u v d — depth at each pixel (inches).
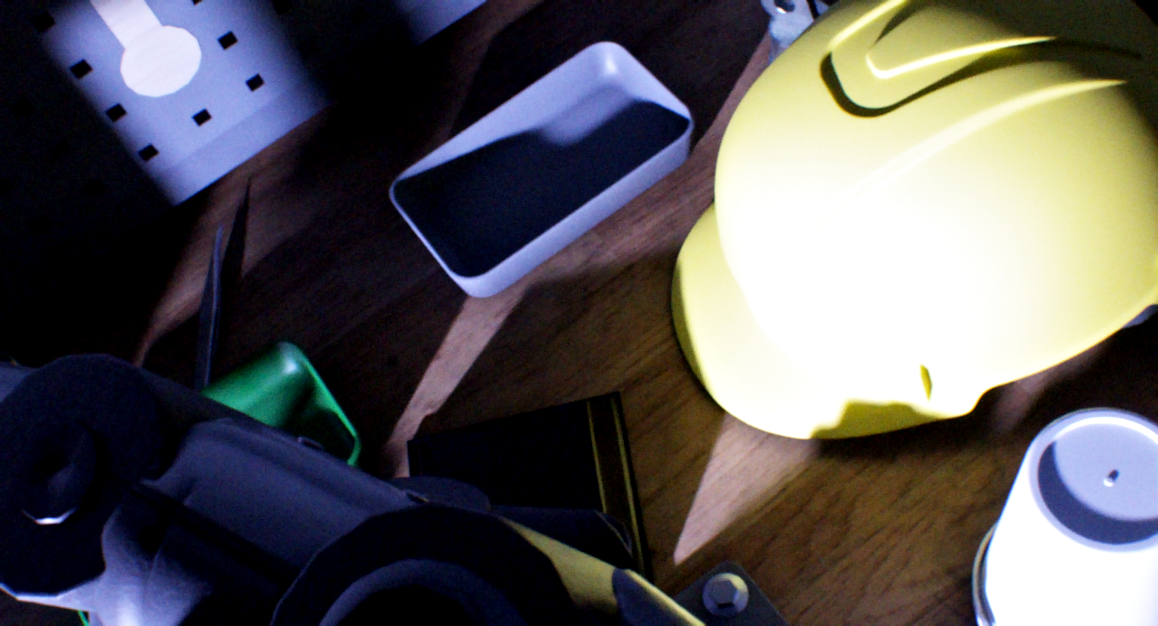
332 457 3.93
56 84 28.91
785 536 26.00
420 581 3.19
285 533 3.52
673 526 26.62
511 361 29.47
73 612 28.65
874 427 26.03
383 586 3.23
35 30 27.79
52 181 30.50
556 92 32.44
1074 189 22.41
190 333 31.89
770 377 27.09
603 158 31.64
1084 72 22.44
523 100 32.04
